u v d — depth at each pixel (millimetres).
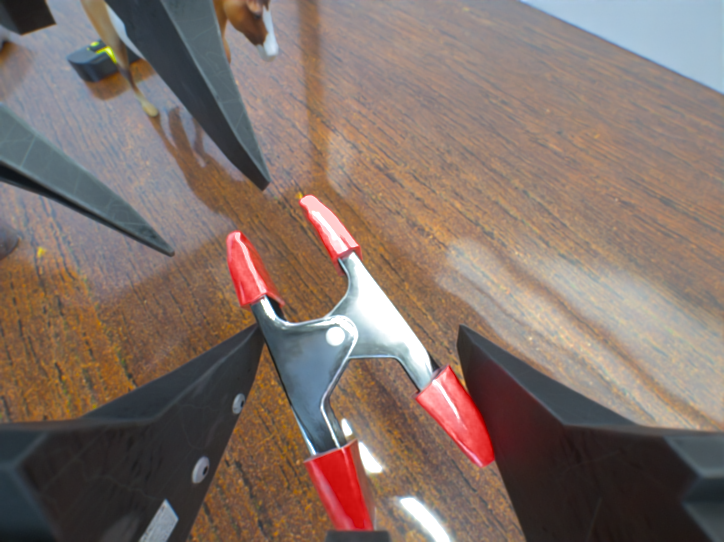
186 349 224
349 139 337
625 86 413
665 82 422
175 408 75
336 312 115
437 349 233
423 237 281
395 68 406
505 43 450
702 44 405
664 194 322
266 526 180
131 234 94
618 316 254
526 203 307
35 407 202
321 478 98
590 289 264
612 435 57
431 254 273
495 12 494
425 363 109
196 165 308
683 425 217
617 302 260
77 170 78
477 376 106
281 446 199
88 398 206
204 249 264
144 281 247
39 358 216
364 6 481
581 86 408
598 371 232
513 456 88
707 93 415
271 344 112
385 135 343
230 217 281
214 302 242
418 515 186
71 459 52
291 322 238
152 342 225
